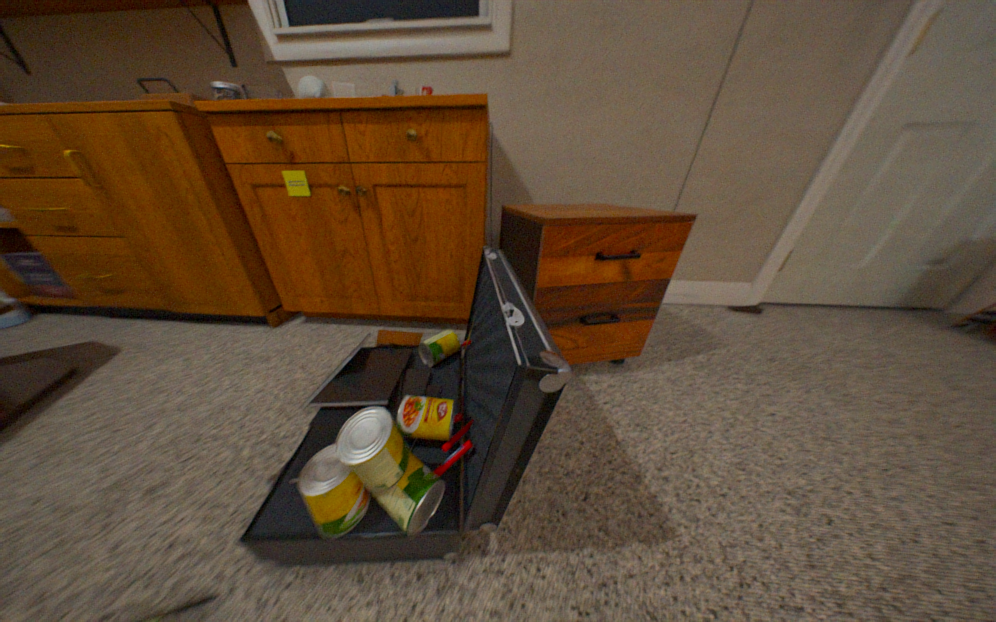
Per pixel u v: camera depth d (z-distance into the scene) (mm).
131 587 371
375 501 393
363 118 684
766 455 552
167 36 949
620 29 837
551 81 913
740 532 430
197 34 938
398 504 340
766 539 422
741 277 1180
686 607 354
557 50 874
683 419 636
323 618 345
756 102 891
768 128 922
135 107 684
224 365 824
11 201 848
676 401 689
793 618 345
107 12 931
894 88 848
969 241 1043
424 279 895
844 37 802
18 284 1103
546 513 455
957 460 542
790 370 803
